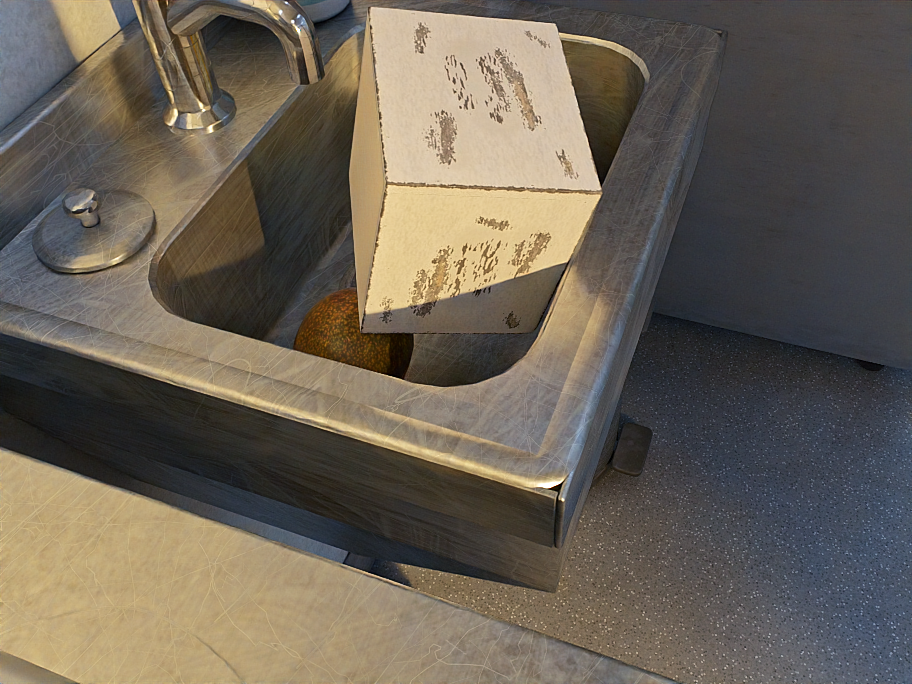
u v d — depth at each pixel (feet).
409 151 1.327
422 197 1.318
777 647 3.884
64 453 1.960
